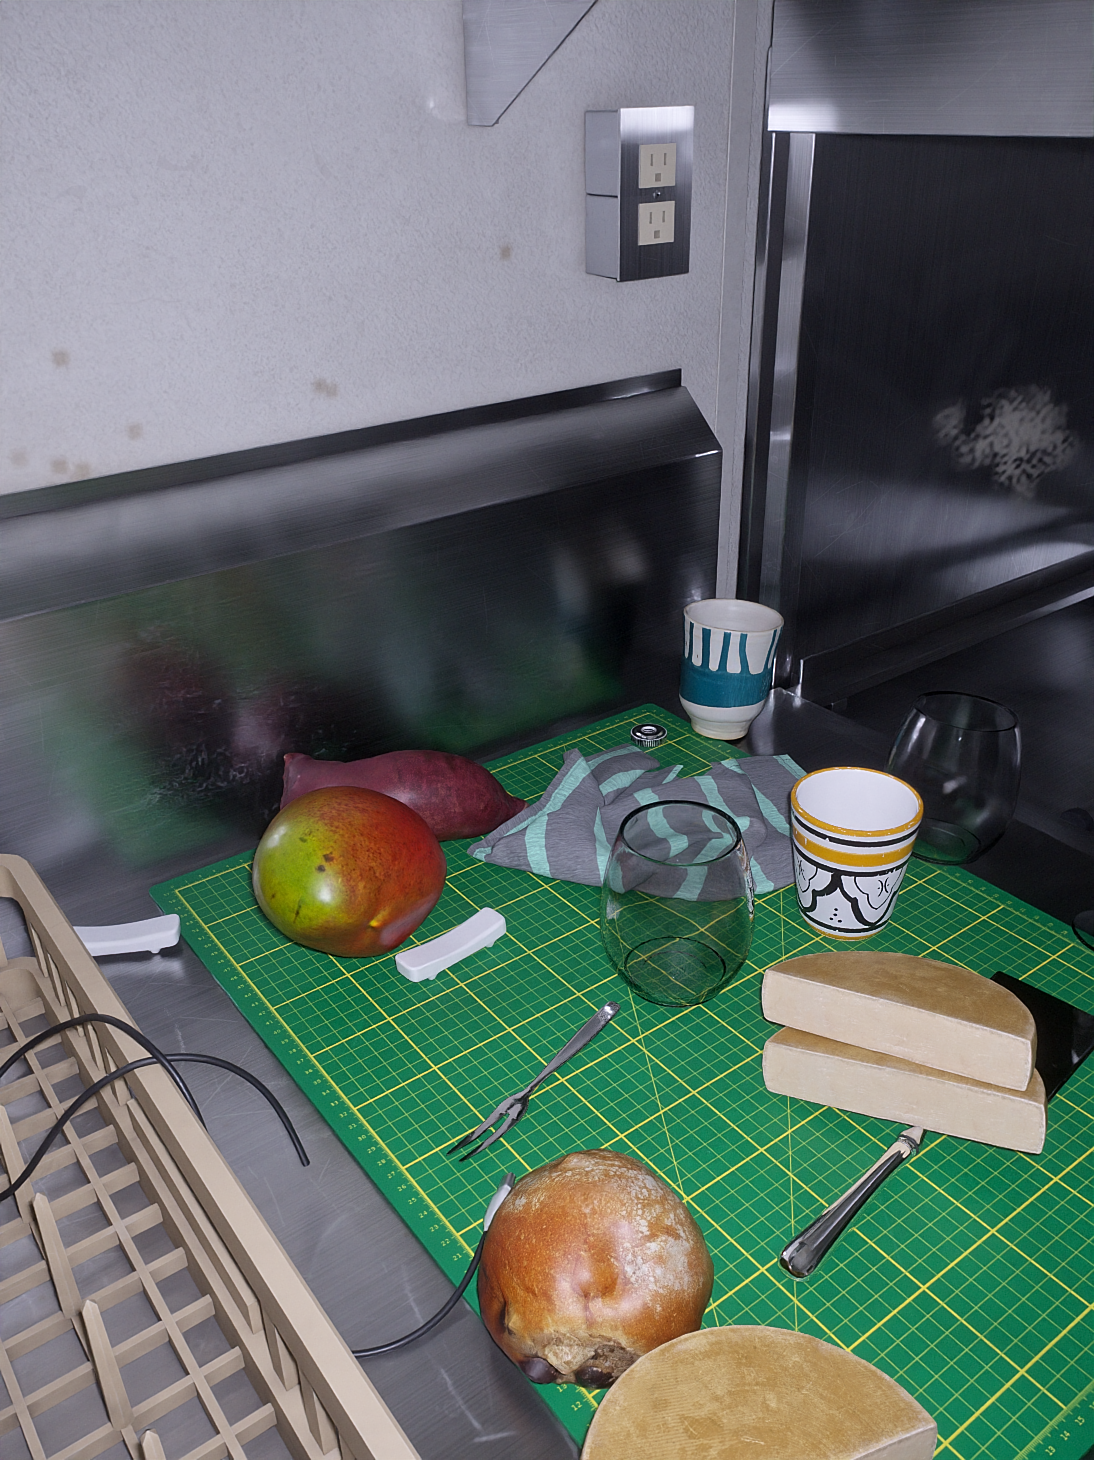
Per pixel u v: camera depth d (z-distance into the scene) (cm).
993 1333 52.1
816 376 97.5
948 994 61.9
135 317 75.5
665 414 100.8
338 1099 65.0
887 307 105.0
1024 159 108.5
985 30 73.7
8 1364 50.4
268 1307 44.9
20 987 71.8
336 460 85.9
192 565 78.1
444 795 81.6
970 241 108.2
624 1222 50.4
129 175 72.4
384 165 81.5
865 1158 60.7
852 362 104.9
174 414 79.2
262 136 76.1
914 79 78.4
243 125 75.2
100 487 77.6
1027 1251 55.7
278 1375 48.1
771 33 96.4
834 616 116.5
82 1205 58.5
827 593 114.6
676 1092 64.9
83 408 75.7
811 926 76.7
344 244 81.8
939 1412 49.1
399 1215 58.5
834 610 116.2
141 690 78.6
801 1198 58.6
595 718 104.1
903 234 102.8
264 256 78.9
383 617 87.7
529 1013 70.7
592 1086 65.4
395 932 71.6
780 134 90.9
